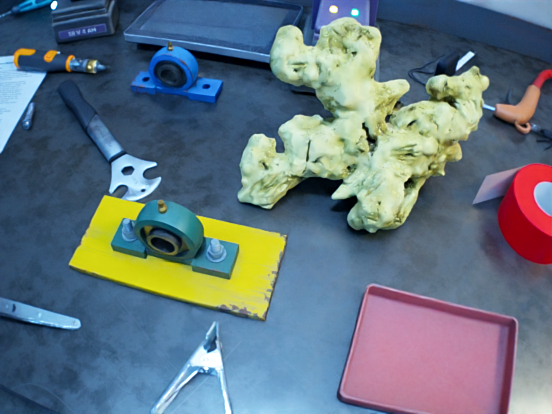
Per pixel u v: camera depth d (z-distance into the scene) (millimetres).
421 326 441
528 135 620
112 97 657
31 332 432
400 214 500
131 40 716
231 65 701
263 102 646
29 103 657
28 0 837
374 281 477
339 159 495
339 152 493
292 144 500
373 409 389
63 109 644
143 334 438
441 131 480
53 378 403
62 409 384
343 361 424
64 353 420
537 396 386
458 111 482
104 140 577
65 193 546
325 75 467
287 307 459
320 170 502
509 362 400
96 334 436
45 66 686
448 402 390
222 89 664
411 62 717
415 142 480
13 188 551
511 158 589
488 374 404
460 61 721
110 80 683
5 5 892
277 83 673
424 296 441
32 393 390
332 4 623
